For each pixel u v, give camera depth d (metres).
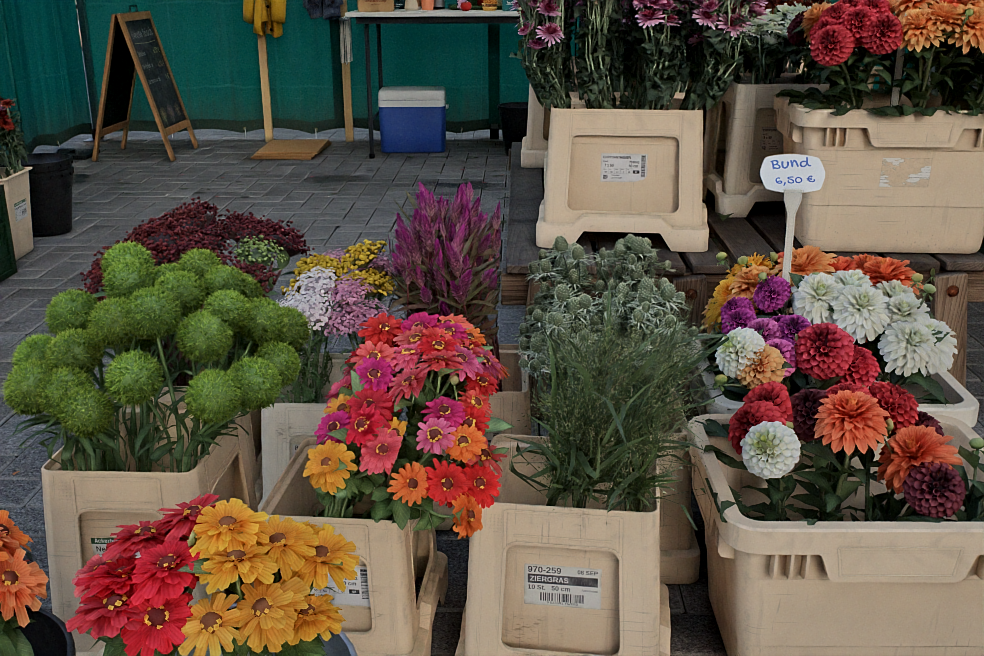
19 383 1.307
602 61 2.233
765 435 1.314
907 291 1.683
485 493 1.325
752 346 1.502
